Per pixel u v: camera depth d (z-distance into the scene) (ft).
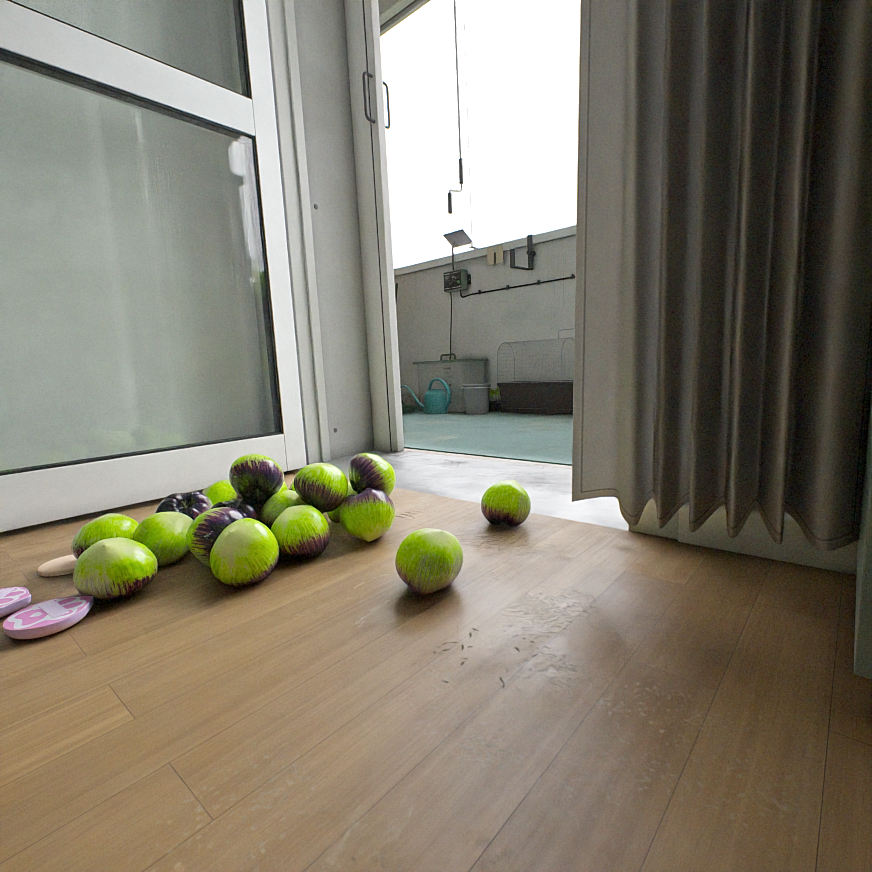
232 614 1.792
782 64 1.604
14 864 0.891
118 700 1.337
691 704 1.221
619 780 1.010
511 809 0.955
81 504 3.098
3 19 2.686
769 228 1.685
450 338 9.996
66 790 1.048
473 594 1.862
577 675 1.354
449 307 10.067
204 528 2.093
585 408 2.020
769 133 1.575
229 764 1.098
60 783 1.067
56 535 2.831
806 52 1.283
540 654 1.459
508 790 0.998
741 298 1.444
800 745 1.078
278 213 3.997
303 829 0.933
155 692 1.364
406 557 1.834
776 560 2.041
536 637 1.550
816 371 1.471
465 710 1.236
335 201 4.677
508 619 1.668
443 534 1.886
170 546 2.223
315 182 4.498
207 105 3.524
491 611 1.727
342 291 4.806
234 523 2.050
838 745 1.073
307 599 1.884
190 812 0.981
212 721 1.238
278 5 4.051
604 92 1.860
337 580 2.043
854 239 1.299
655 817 0.925
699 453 1.610
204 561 2.143
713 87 1.462
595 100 1.846
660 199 1.870
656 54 1.732
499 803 0.970
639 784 0.998
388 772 1.057
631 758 1.064
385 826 0.932
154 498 3.420
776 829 0.891
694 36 1.653
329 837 0.915
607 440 2.075
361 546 2.427
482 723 1.189
